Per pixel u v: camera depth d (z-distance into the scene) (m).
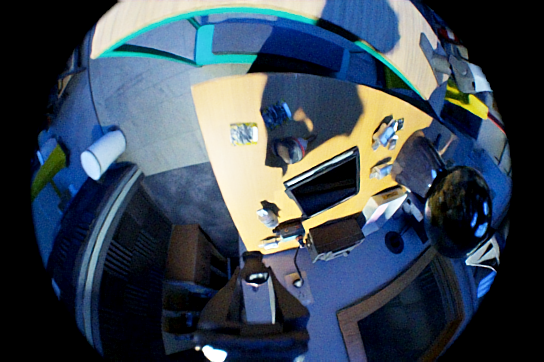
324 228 0.346
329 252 0.303
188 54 0.515
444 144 0.231
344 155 0.199
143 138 0.811
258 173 0.201
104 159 0.510
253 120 0.147
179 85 0.652
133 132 0.739
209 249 1.800
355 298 0.288
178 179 1.173
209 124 0.139
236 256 2.664
